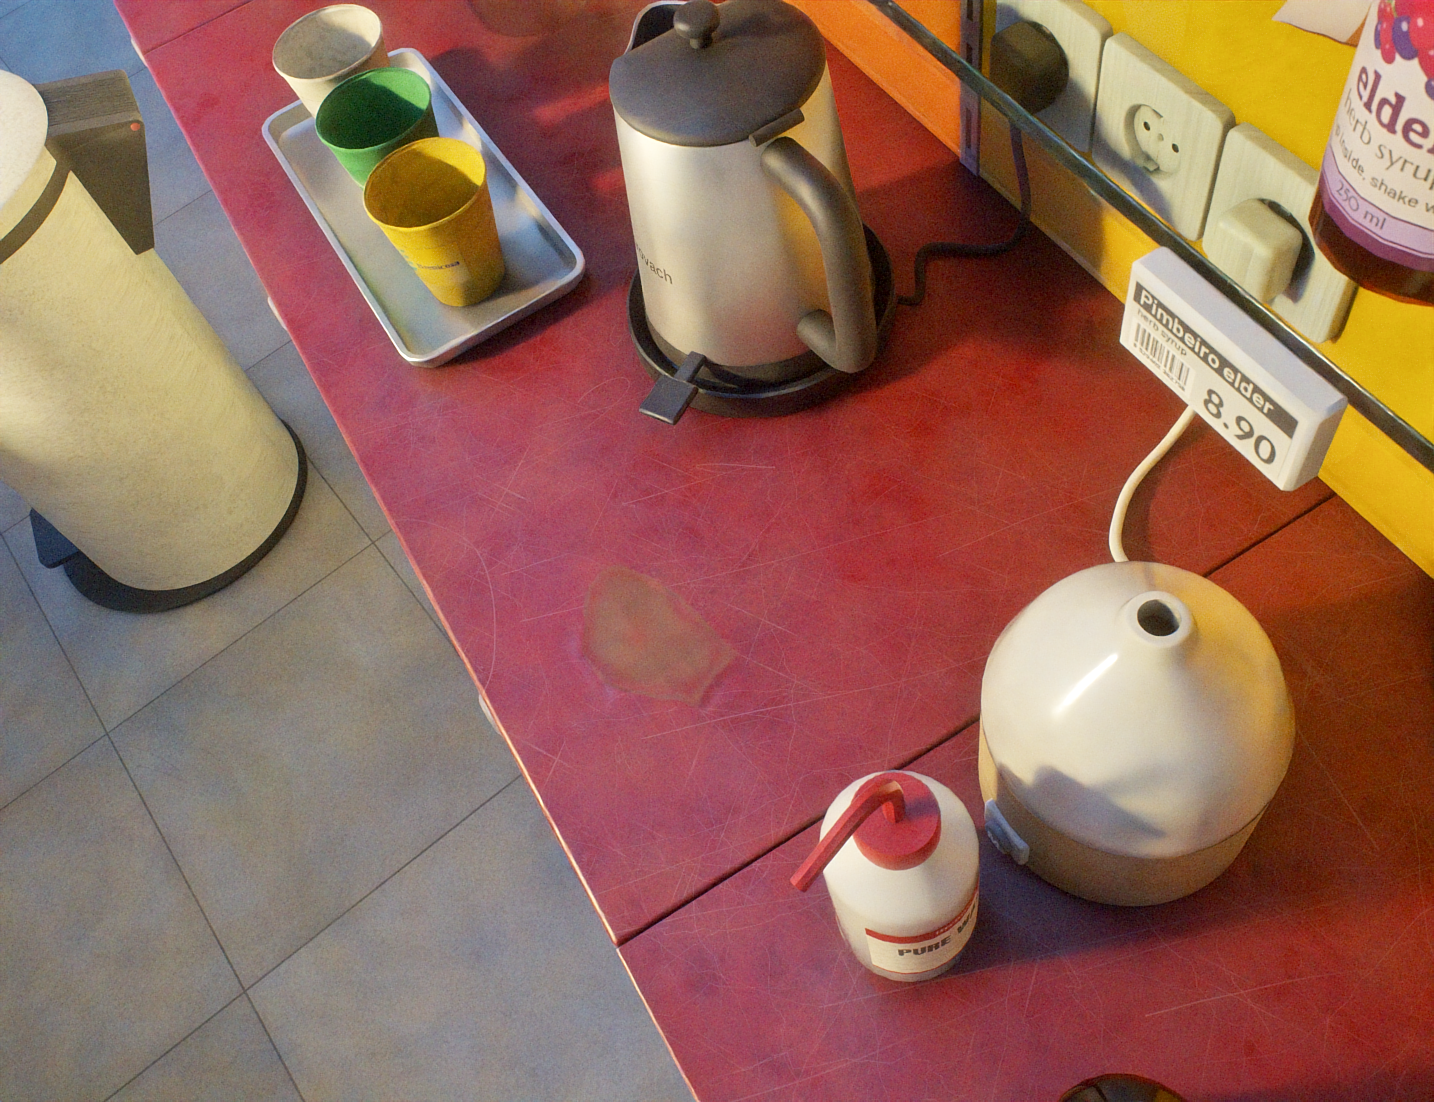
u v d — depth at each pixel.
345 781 1.708
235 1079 1.526
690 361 0.768
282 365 2.134
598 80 0.982
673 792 0.669
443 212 0.876
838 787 0.655
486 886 1.597
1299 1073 0.552
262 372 2.133
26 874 1.718
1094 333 0.776
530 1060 1.478
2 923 1.687
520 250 0.896
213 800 1.728
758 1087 0.587
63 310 1.486
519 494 0.789
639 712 0.697
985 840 0.628
